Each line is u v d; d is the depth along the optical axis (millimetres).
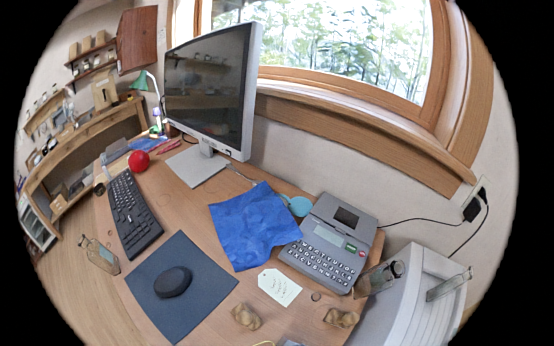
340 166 387
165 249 293
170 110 533
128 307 149
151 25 503
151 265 252
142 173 501
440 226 229
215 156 581
